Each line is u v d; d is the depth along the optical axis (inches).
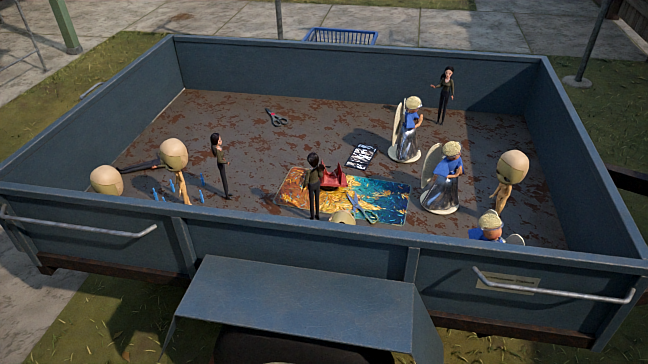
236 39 85.37
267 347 46.15
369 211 62.46
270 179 69.15
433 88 84.12
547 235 58.69
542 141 71.71
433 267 45.37
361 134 79.27
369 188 66.97
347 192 66.28
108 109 70.90
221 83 92.33
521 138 77.60
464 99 84.32
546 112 71.22
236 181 68.86
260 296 45.03
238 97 91.26
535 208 62.98
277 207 63.89
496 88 81.74
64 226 48.66
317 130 80.54
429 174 61.64
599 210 49.51
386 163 72.14
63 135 61.82
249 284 46.26
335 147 76.05
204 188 67.58
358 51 82.22
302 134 79.52
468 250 41.75
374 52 81.76
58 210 51.42
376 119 83.41
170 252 52.33
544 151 70.22
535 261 41.02
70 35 157.92
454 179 60.90
